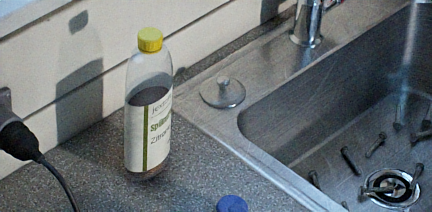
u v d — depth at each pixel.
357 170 2.023
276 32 2.001
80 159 1.771
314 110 2.015
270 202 1.729
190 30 1.889
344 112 2.087
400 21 2.089
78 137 1.804
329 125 2.070
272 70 1.933
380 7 2.066
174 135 1.818
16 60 1.638
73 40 1.702
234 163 1.782
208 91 1.878
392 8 2.066
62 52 1.697
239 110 1.862
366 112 2.135
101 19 1.723
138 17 1.781
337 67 2.008
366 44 2.042
